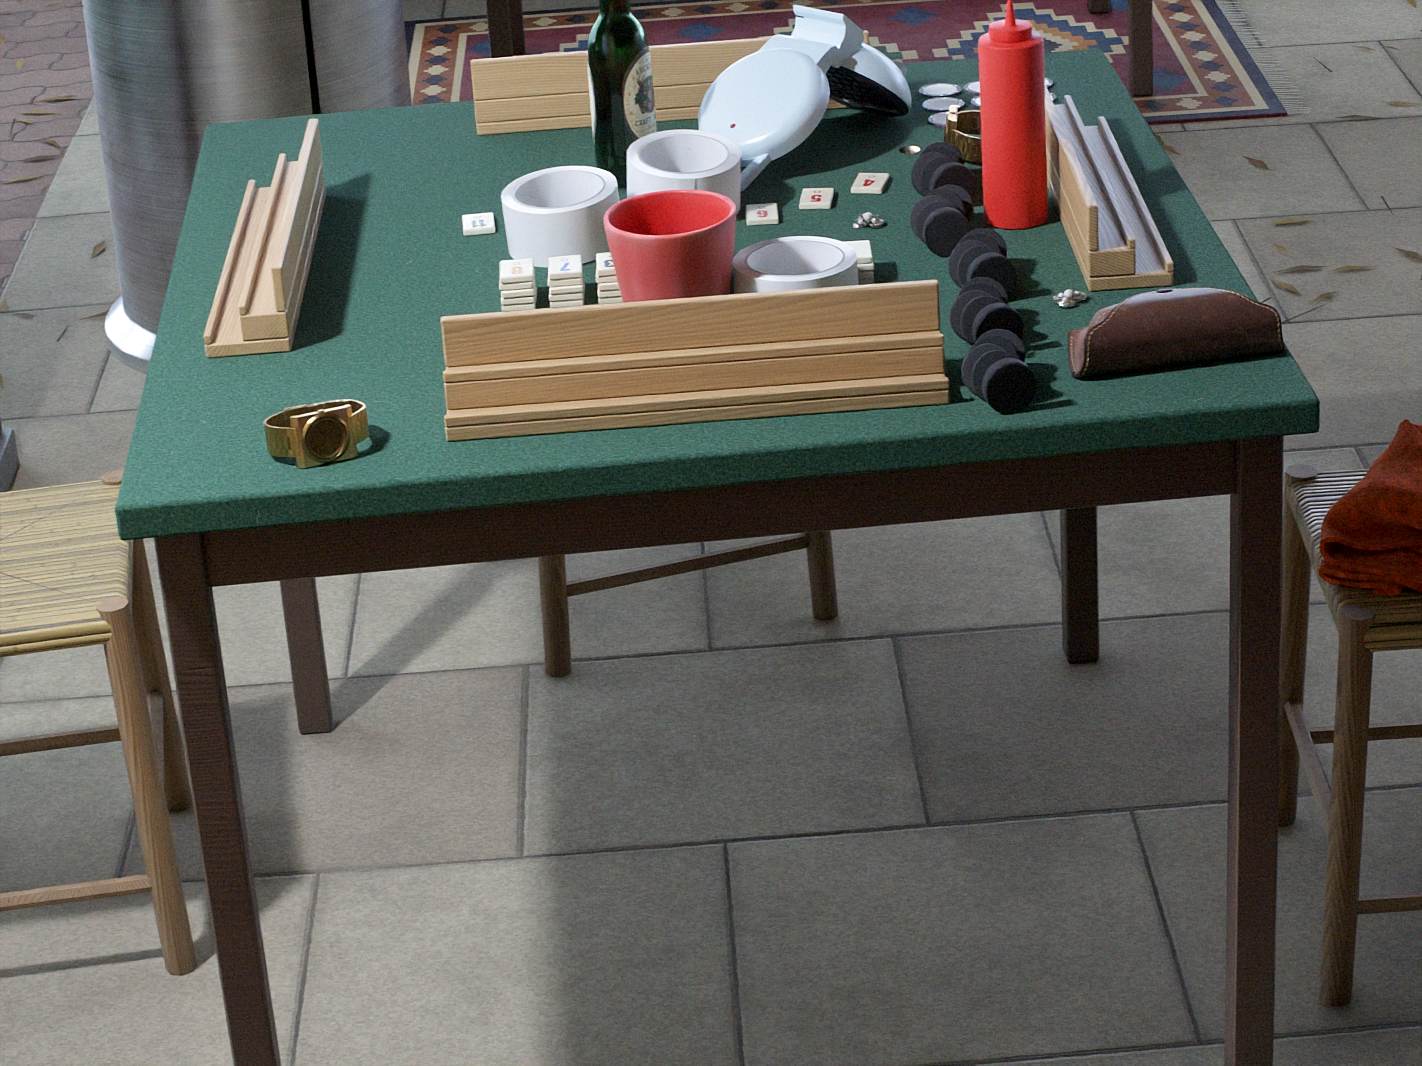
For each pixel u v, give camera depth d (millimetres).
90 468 4028
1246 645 2473
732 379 2417
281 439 2367
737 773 3235
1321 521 2834
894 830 3116
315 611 3305
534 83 3028
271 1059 2556
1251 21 5444
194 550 2370
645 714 3358
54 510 3025
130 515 2331
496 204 2868
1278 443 2405
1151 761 3204
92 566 2907
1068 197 2675
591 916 3008
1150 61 5066
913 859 3065
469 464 2356
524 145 3013
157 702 3149
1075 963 2885
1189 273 2613
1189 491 2426
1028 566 3615
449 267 2730
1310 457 3831
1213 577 3561
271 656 3530
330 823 3193
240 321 2566
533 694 3413
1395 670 3341
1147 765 3197
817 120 2862
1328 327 4194
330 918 3032
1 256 4768
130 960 2984
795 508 2406
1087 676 3373
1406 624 2657
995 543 3673
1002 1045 2777
